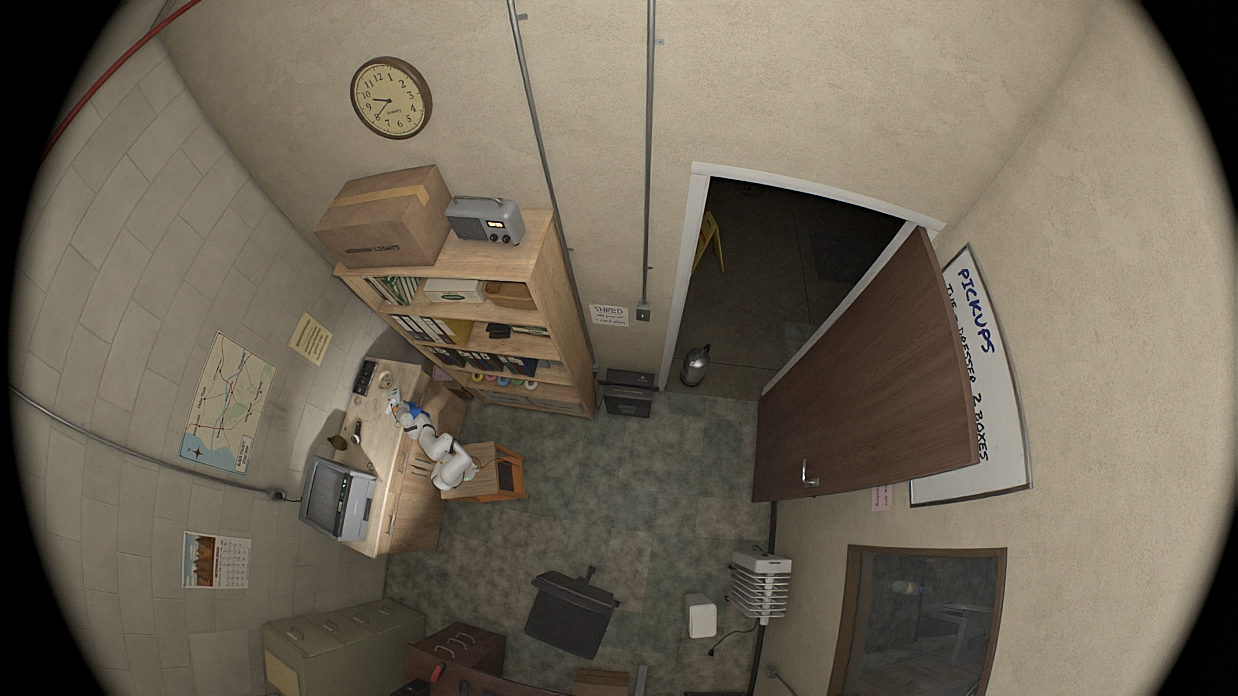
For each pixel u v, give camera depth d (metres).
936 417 0.806
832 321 1.689
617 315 1.841
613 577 2.269
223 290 0.928
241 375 1.082
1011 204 0.605
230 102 0.556
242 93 0.549
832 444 1.448
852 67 0.568
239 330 1.053
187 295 0.726
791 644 1.568
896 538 1.042
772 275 3.294
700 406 2.779
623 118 0.842
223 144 0.703
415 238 0.975
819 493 1.468
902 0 0.364
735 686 1.878
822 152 0.819
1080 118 0.256
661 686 1.909
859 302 1.368
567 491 2.527
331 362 1.741
